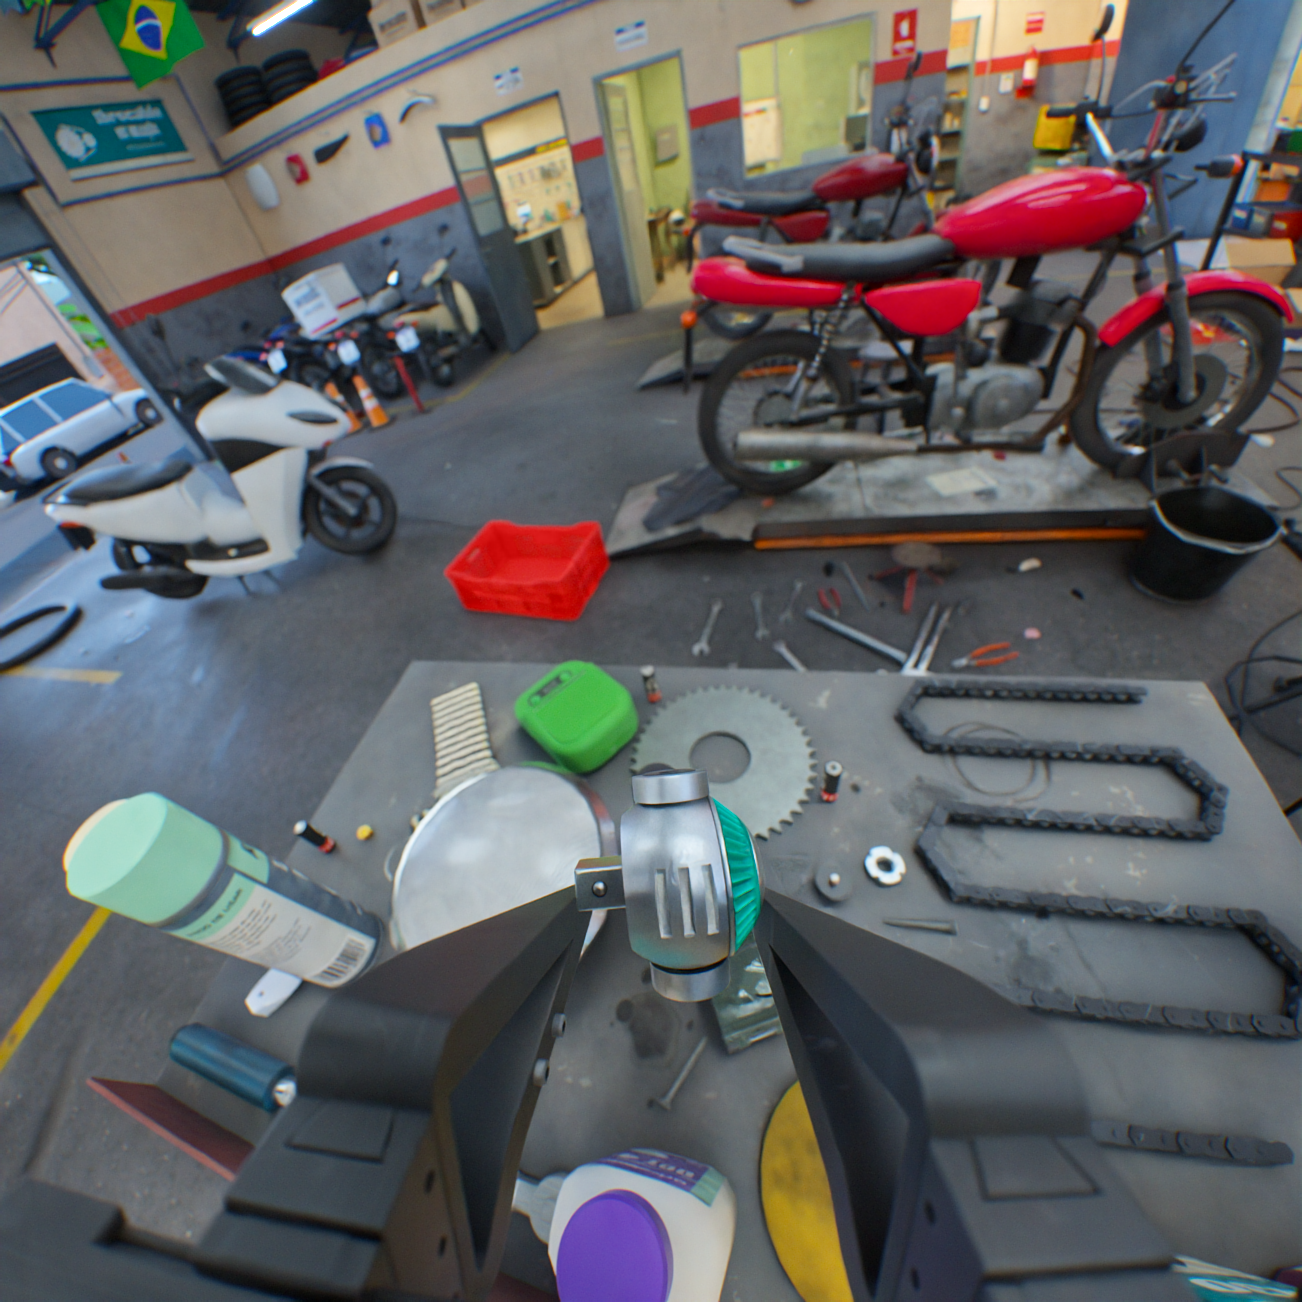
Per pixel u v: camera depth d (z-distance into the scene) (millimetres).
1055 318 1428
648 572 2131
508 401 4333
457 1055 62
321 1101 57
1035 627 1505
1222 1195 223
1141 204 1142
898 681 497
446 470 3501
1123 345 1416
